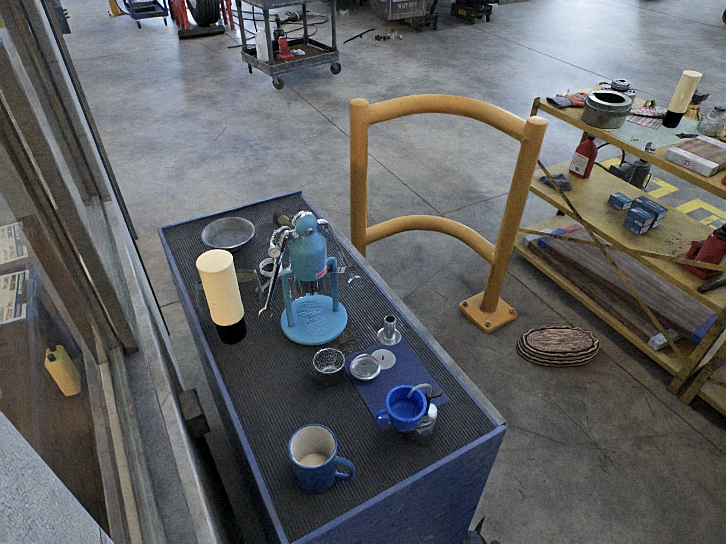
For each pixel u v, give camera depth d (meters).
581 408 2.128
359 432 0.934
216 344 1.097
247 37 6.326
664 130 2.105
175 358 2.201
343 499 0.837
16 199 0.609
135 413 0.888
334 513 0.819
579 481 1.879
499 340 2.421
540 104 2.334
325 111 4.540
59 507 0.162
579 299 2.508
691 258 2.058
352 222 2.338
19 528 0.129
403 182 3.578
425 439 0.903
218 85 5.012
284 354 1.077
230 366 1.050
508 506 1.804
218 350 1.084
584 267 2.539
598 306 2.442
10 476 0.134
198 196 3.398
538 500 1.822
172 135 4.120
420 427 0.875
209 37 6.299
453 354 2.350
